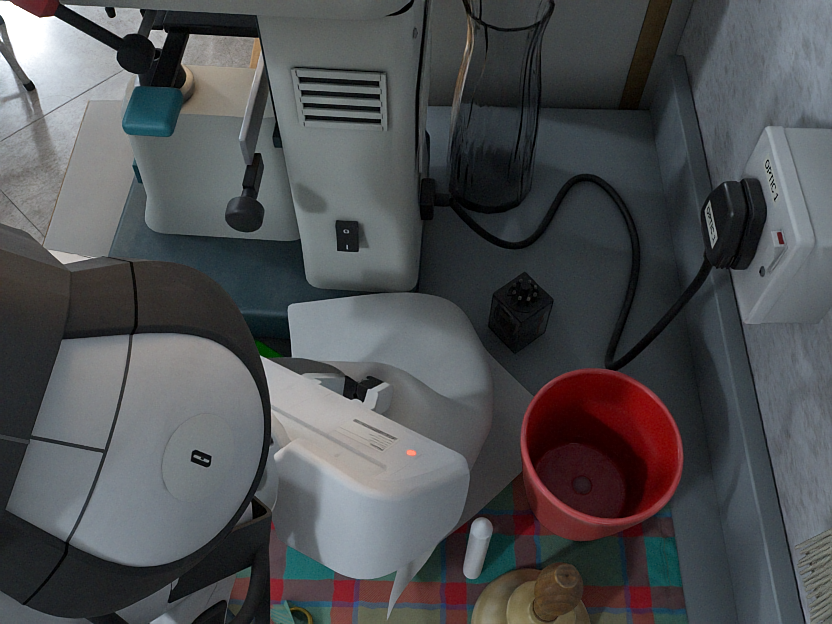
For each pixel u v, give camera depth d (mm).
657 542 600
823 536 425
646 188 774
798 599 513
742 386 589
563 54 798
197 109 577
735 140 638
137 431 203
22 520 190
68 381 193
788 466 535
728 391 597
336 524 377
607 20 763
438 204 669
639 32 774
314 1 413
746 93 618
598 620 571
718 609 576
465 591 581
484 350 633
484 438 552
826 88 494
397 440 420
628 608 576
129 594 220
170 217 669
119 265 215
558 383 561
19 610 277
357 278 642
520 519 608
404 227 593
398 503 370
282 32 448
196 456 215
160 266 226
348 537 375
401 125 505
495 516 609
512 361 678
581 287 716
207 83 591
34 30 2183
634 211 760
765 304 480
